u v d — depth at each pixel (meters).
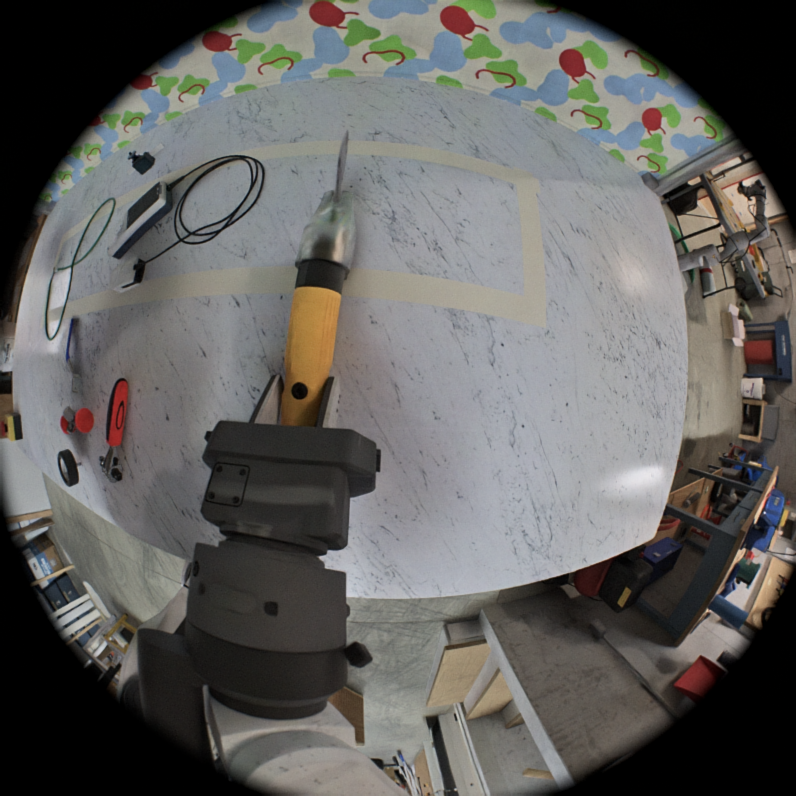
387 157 0.216
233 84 0.139
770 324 0.939
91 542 0.801
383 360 0.234
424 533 0.252
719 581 0.364
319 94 0.190
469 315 0.240
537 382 0.254
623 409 0.274
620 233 0.259
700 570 0.515
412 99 0.208
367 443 0.156
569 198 0.245
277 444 0.136
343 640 0.089
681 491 1.091
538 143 0.234
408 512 0.248
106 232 0.161
